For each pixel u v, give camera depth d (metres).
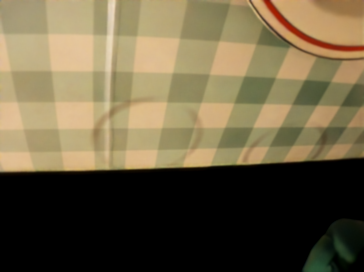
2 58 0.173
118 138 0.242
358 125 0.289
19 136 0.221
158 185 1.670
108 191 1.630
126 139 0.244
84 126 0.226
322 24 0.178
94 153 0.249
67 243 1.993
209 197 1.861
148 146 0.255
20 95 0.195
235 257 1.889
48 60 0.181
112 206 1.746
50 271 2.307
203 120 0.244
